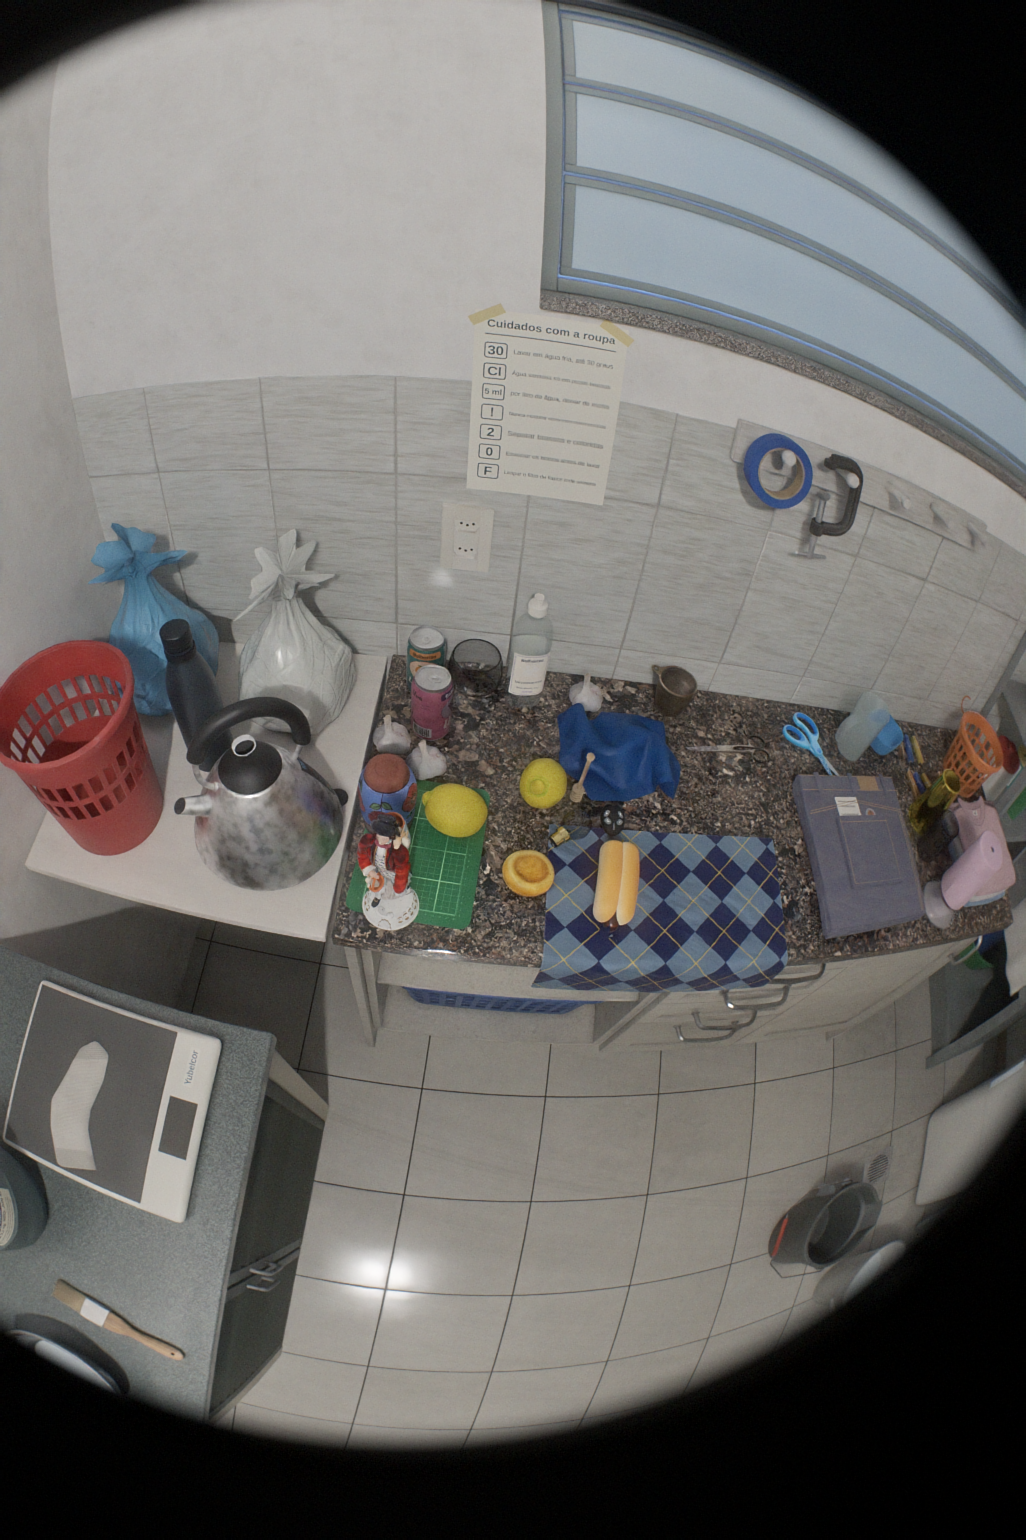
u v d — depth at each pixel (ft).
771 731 3.630
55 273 2.282
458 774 3.450
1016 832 3.184
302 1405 2.212
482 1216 3.989
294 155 1.861
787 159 1.412
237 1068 2.417
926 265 1.461
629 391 2.592
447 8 1.055
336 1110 4.722
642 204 1.958
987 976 4.221
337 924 2.883
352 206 2.078
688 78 1.209
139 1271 1.602
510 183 1.900
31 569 2.936
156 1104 2.168
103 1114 2.091
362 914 2.919
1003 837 2.690
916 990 4.809
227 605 3.948
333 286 2.409
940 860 2.868
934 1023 4.364
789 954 2.645
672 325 2.249
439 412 2.847
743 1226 3.452
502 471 3.032
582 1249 3.641
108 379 2.824
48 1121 2.007
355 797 3.402
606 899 2.800
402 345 2.614
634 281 2.286
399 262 2.288
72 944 3.578
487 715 3.720
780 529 2.921
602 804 3.312
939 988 4.542
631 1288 3.217
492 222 2.073
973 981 4.258
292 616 3.257
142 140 1.700
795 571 3.085
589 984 2.850
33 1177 1.842
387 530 3.402
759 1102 4.416
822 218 1.620
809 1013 3.900
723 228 1.922
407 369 2.706
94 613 3.679
